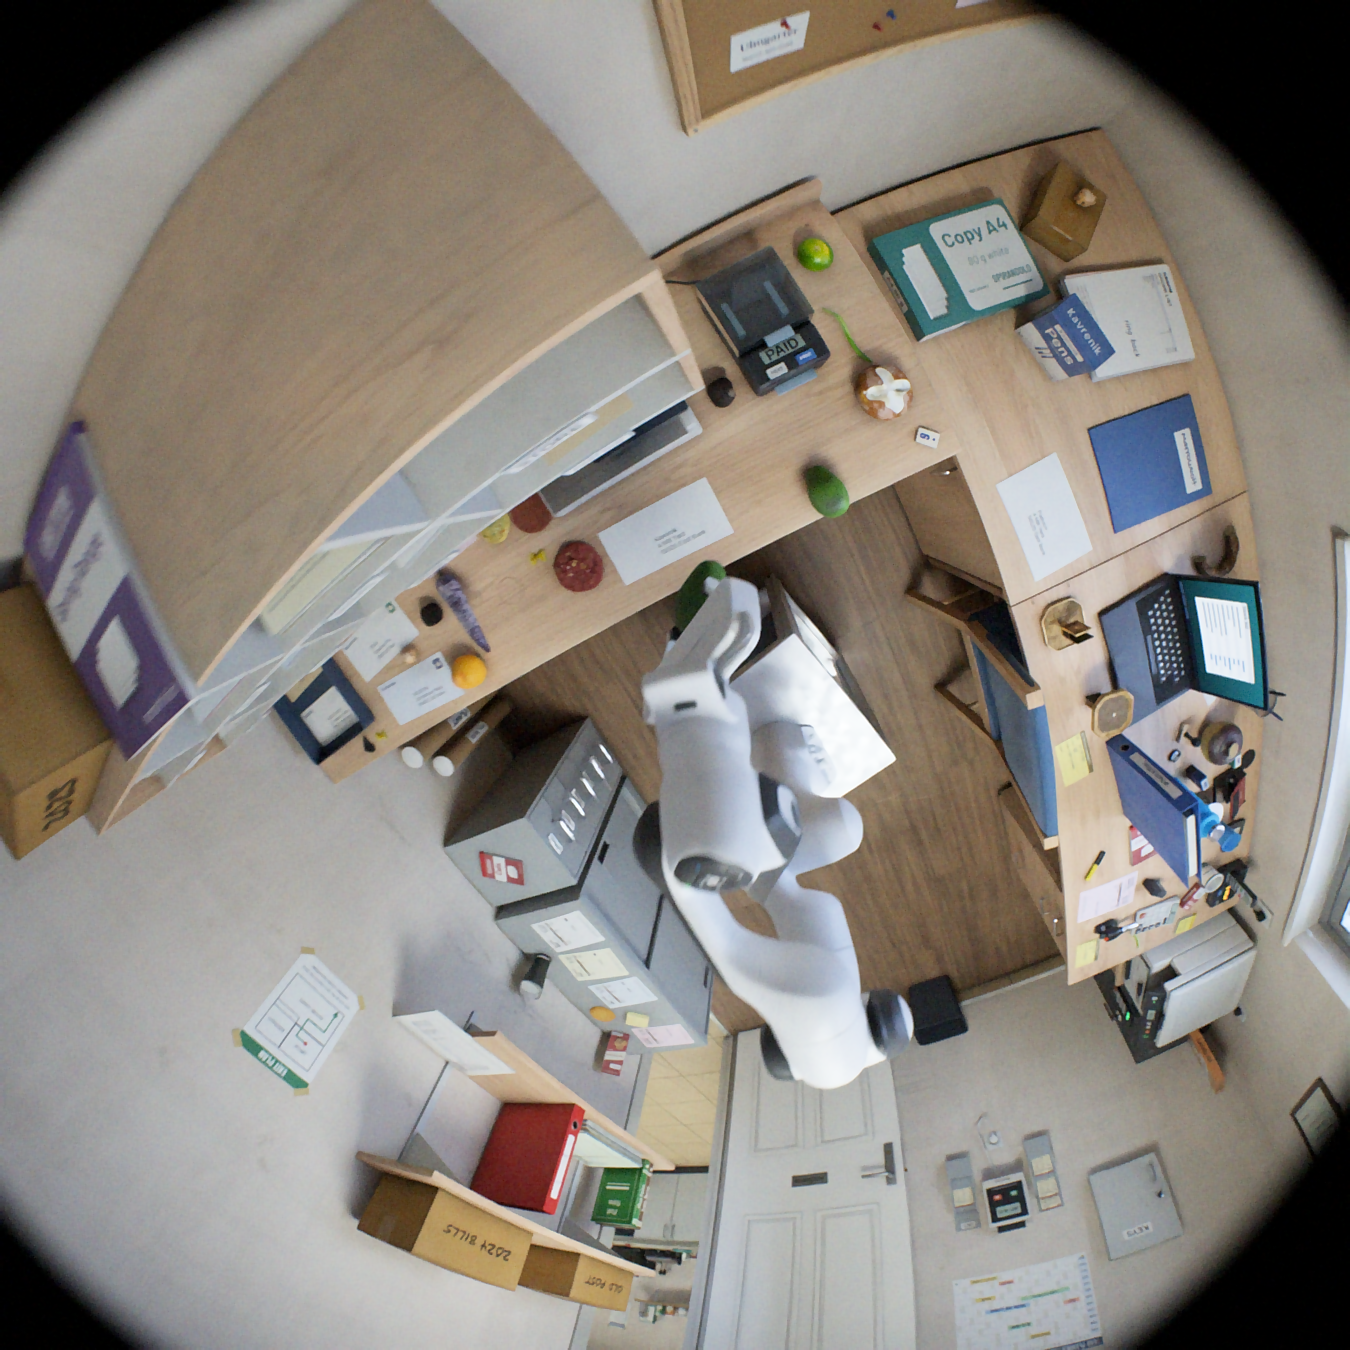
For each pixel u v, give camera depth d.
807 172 0.537
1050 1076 1.674
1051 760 0.876
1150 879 1.104
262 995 0.905
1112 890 1.150
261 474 0.256
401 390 0.224
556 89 0.264
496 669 1.073
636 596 0.951
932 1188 1.556
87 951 0.618
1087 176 0.494
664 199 0.511
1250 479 0.645
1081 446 0.759
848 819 0.766
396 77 0.141
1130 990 1.397
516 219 0.178
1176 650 0.845
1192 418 0.646
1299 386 0.404
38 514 0.298
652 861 0.525
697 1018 1.812
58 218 0.124
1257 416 0.544
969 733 1.801
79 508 0.284
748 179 0.520
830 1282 1.283
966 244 0.618
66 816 0.453
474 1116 1.199
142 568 0.308
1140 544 0.801
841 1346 1.009
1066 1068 1.653
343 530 0.307
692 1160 4.031
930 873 2.100
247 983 0.889
